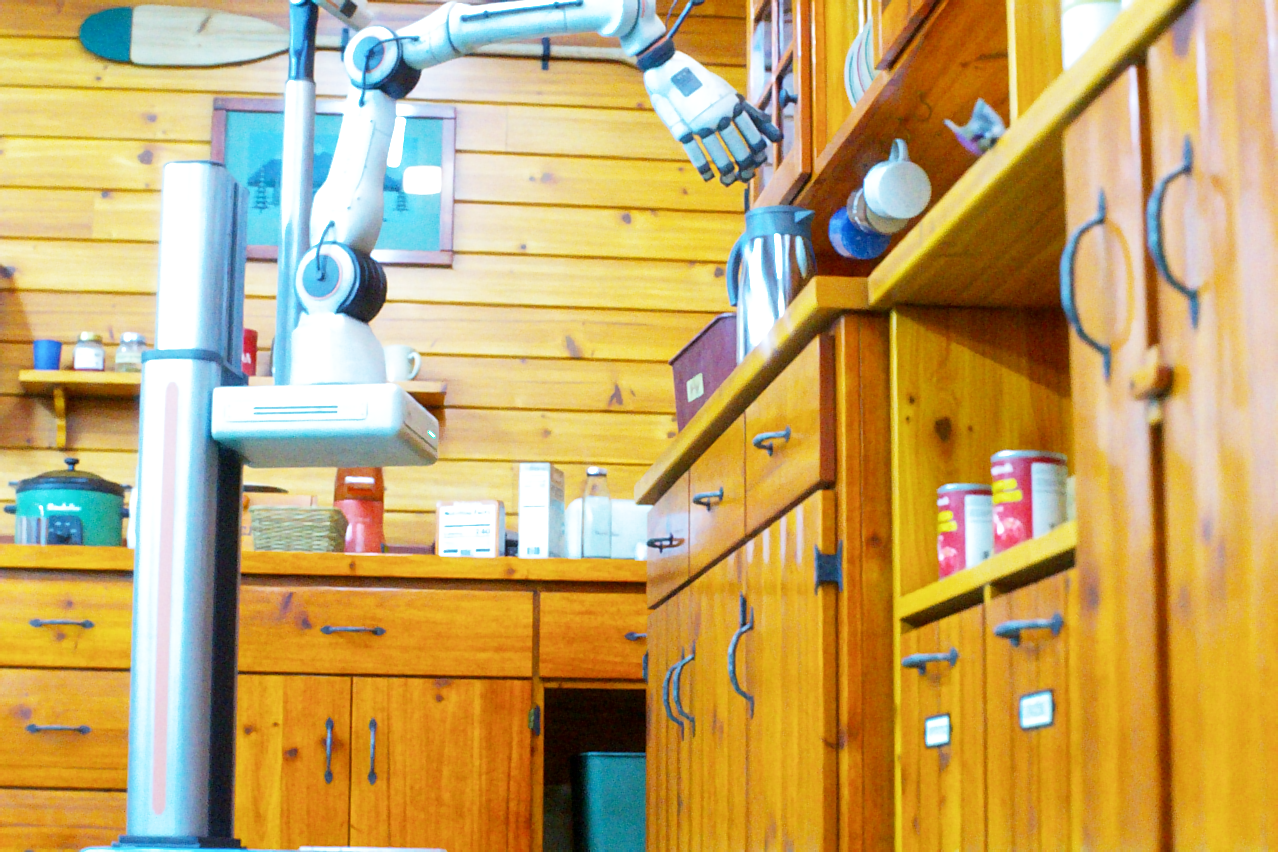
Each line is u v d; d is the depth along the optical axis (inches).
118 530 211.21
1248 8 61.74
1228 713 62.06
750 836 119.89
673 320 234.19
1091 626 73.68
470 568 202.20
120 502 211.64
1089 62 74.60
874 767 102.51
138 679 137.51
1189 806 64.64
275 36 231.95
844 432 104.81
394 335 230.04
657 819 152.66
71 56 230.09
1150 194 70.40
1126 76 71.54
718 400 130.00
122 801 195.41
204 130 230.74
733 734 125.68
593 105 236.75
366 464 148.44
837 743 104.16
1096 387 73.86
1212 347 64.03
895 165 133.95
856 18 149.92
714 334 147.92
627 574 204.01
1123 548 70.91
